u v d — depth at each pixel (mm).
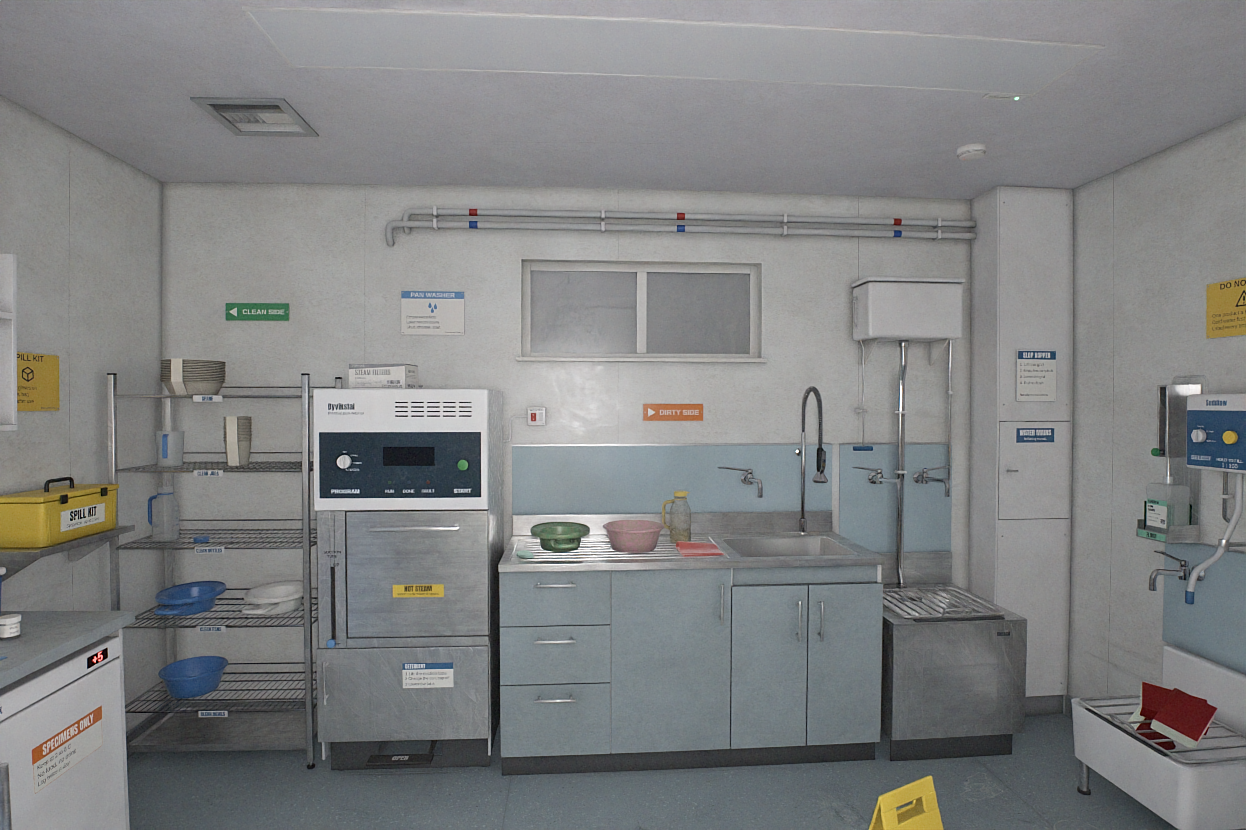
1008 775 2697
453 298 3201
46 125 2387
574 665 2688
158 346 3082
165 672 2892
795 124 2493
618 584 2697
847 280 3344
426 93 2241
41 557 2148
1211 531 2478
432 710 2630
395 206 3179
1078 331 3171
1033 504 3197
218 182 3118
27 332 2316
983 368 3286
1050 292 3192
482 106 2344
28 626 1852
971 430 3389
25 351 2308
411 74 2108
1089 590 3095
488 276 3216
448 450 2618
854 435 3357
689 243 3284
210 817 2409
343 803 2516
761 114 2408
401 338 3190
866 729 2781
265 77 2113
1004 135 2570
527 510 3241
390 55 1975
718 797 2571
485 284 3215
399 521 2611
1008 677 2803
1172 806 2121
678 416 3287
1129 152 2718
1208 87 2136
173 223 3105
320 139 2625
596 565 2669
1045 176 3029
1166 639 2667
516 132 2573
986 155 2783
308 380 2743
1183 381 2601
